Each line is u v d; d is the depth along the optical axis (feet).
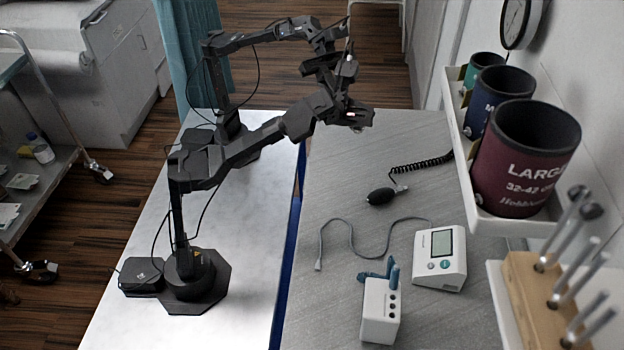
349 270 3.272
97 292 6.471
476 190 2.378
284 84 10.311
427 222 3.577
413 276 3.106
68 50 6.924
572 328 1.526
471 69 2.973
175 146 5.128
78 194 7.925
